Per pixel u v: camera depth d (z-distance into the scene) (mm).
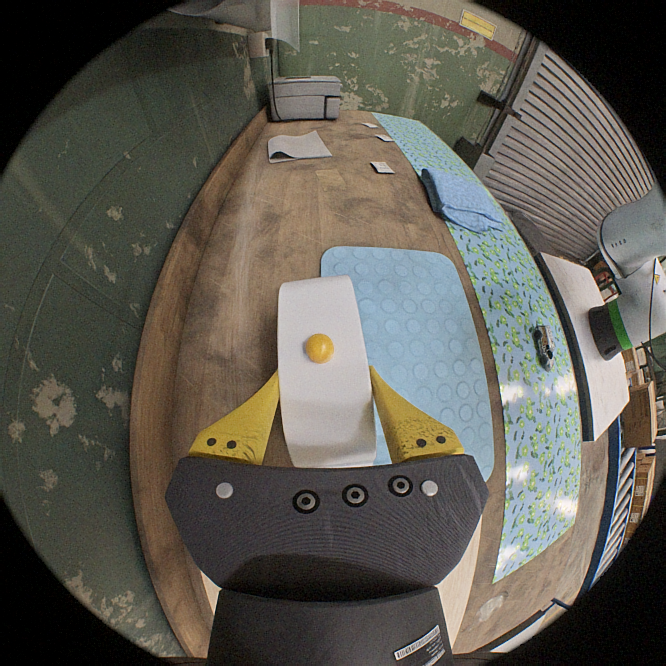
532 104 412
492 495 178
